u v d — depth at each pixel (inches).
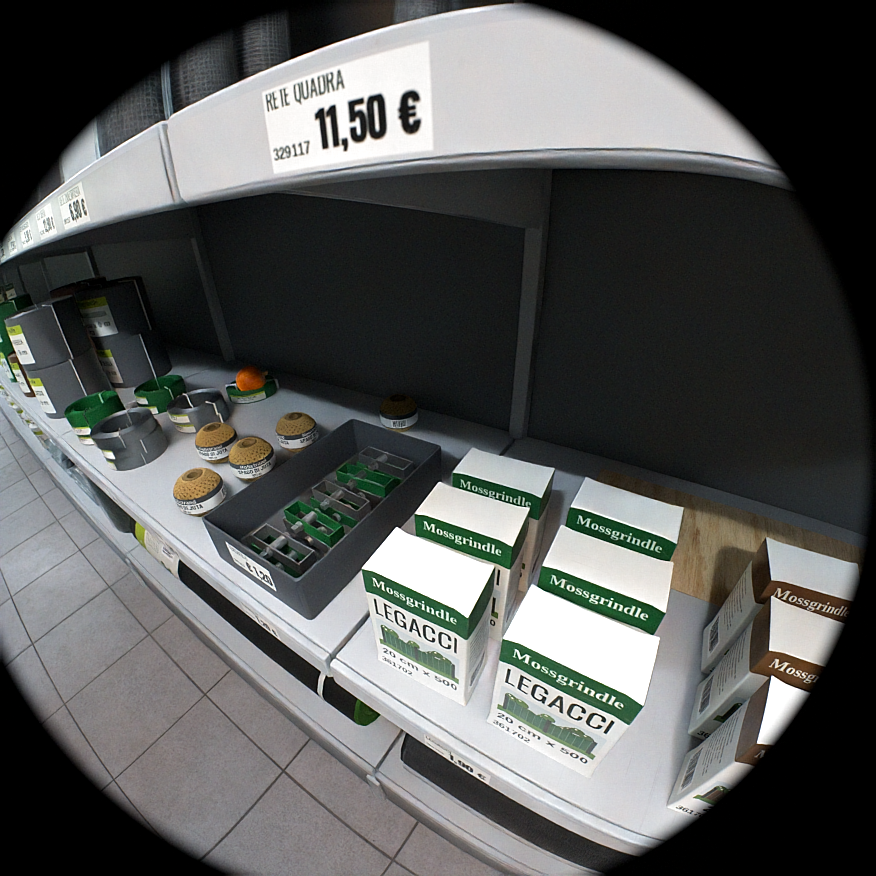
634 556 13.52
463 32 3.56
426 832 27.60
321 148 5.21
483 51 3.58
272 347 45.63
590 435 29.12
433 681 15.74
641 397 25.69
